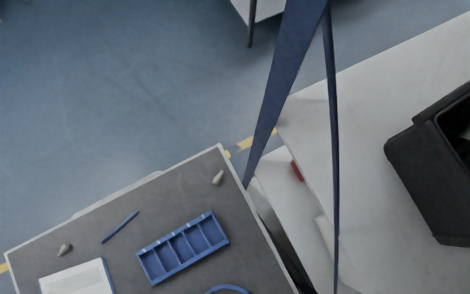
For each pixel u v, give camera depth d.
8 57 1.956
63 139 1.804
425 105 0.405
